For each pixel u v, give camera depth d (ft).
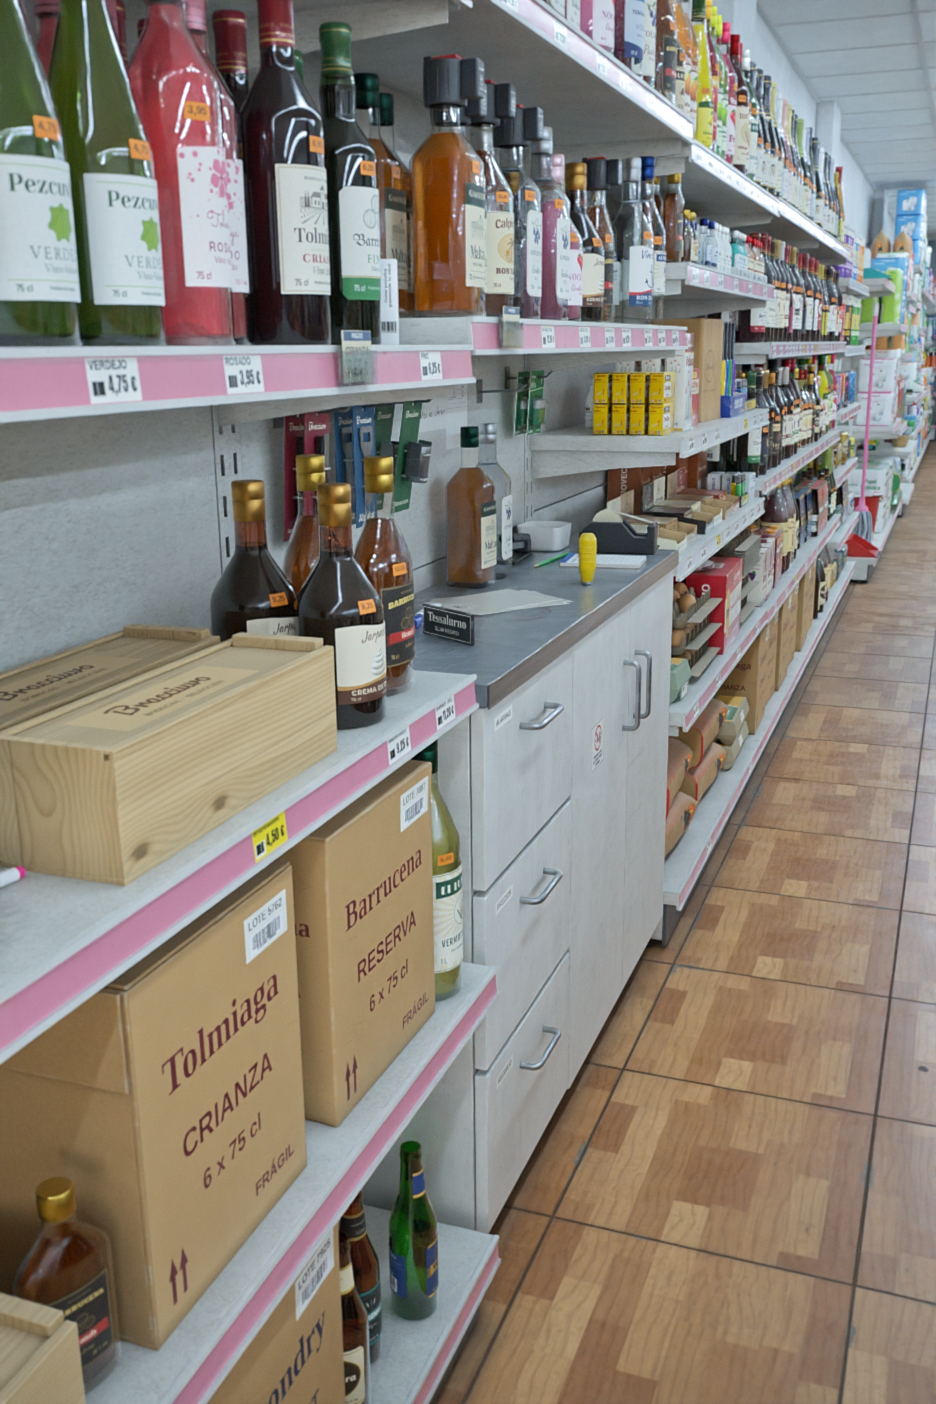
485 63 5.783
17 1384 2.790
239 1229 3.692
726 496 11.433
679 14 8.226
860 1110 7.444
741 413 11.020
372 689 4.367
